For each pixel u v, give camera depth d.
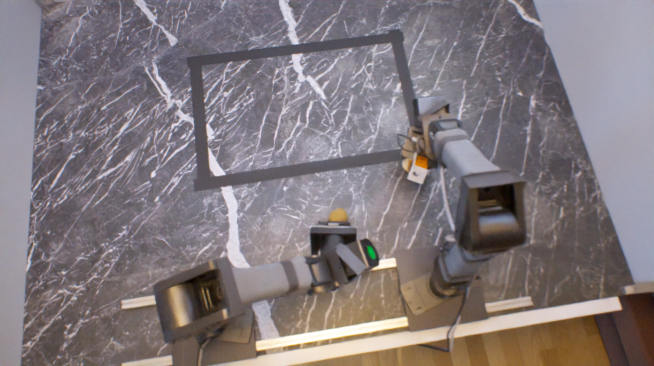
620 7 0.986
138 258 1.073
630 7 0.957
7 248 1.007
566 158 1.166
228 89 1.219
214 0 1.311
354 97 1.215
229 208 1.114
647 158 0.971
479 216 0.676
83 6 1.299
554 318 1.042
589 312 1.047
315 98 1.213
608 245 1.095
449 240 0.743
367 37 1.276
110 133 1.174
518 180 0.652
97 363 0.998
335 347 1.017
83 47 1.256
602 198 1.133
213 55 1.252
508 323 1.038
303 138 1.176
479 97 1.220
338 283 0.825
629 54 0.979
